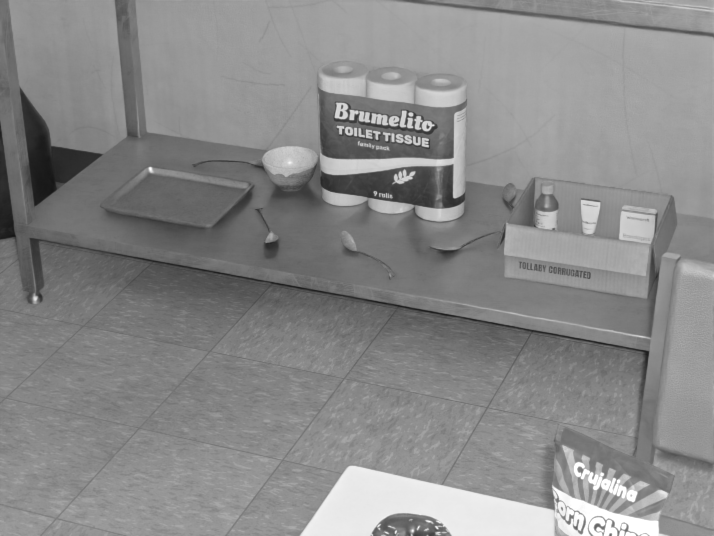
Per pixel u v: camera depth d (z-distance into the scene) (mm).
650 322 2982
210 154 3702
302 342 3325
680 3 2596
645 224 3156
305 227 3358
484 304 3053
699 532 1984
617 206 3241
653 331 1974
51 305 3483
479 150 3552
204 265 3253
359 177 3392
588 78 3374
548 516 1582
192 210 3432
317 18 3556
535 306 3043
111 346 3323
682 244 3261
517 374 3200
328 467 2926
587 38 3334
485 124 3516
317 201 3469
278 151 3553
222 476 2906
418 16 3459
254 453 2969
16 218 3391
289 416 3078
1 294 3531
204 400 3133
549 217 3212
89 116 3923
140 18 3735
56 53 3874
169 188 3533
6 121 3281
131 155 3704
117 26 3676
